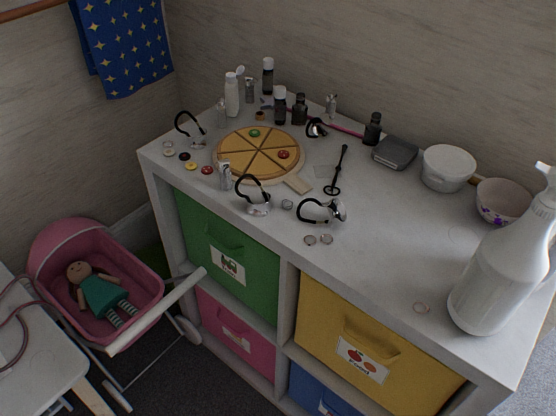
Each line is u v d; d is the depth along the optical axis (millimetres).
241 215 734
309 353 952
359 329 750
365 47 856
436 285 643
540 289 641
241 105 981
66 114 1106
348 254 680
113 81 1054
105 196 1350
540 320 603
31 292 1274
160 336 1387
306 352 953
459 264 672
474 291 530
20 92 979
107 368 1305
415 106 859
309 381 1046
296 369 1058
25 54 945
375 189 790
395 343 702
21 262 1208
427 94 828
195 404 1238
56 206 1218
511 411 1238
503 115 754
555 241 552
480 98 765
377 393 848
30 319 916
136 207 1488
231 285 1020
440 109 828
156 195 920
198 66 1240
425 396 739
